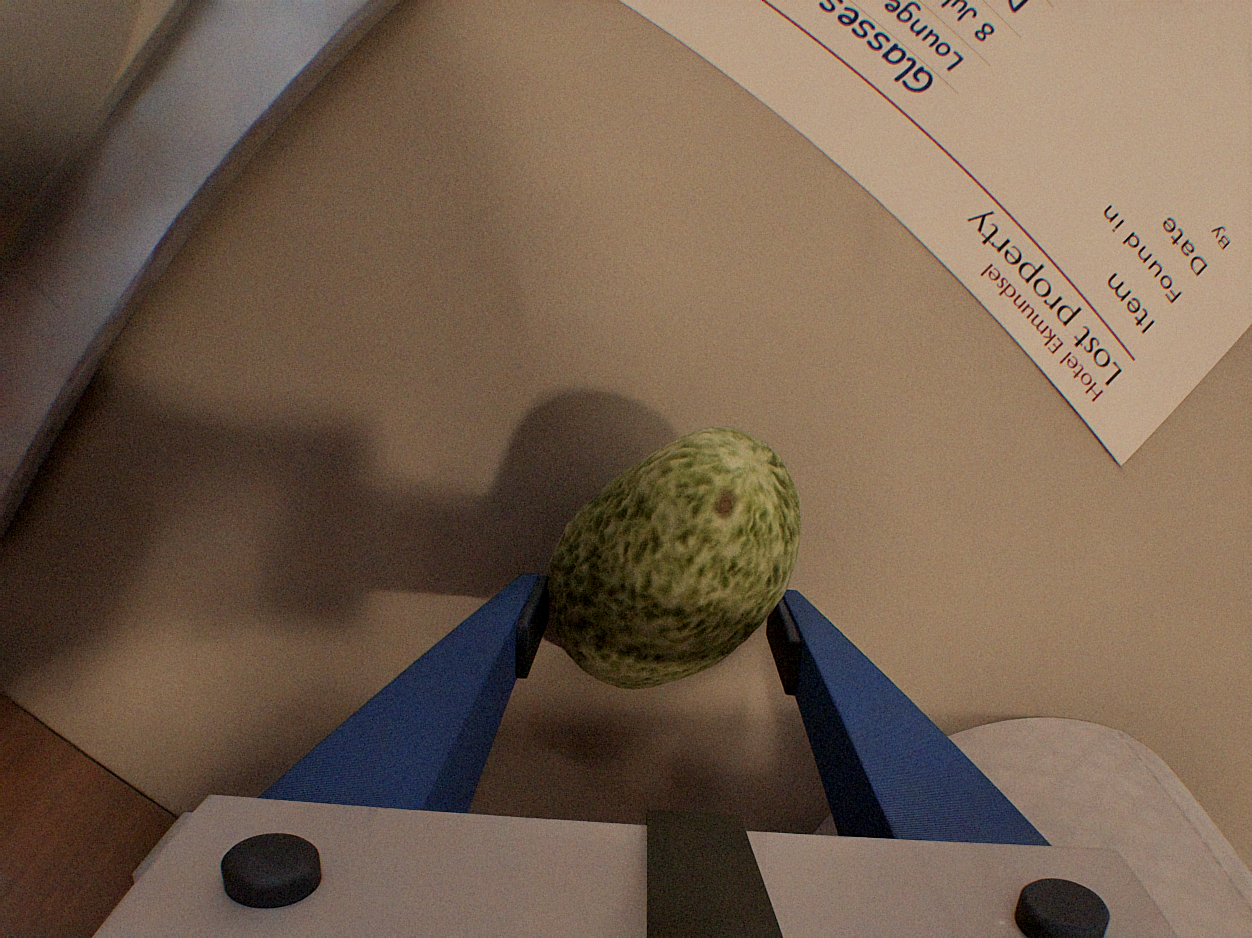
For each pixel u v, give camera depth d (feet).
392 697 0.393
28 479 0.579
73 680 0.678
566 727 0.695
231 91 0.438
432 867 0.191
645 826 0.211
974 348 0.556
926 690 0.676
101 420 0.579
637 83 0.478
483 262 0.538
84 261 0.487
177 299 0.540
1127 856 0.526
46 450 0.573
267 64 0.431
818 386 0.574
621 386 0.577
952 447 0.590
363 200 0.515
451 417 0.587
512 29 0.457
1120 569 0.625
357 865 0.189
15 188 0.423
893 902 0.187
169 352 0.559
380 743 0.350
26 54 0.338
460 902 0.180
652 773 0.712
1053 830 0.563
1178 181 0.476
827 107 0.481
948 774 0.351
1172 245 0.501
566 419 0.588
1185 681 0.666
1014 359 0.558
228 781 0.721
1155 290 0.520
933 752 0.370
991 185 0.498
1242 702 0.673
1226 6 0.415
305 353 0.564
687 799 0.723
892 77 0.465
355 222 0.522
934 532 0.619
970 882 0.195
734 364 0.569
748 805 0.725
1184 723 0.684
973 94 0.466
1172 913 0.476
